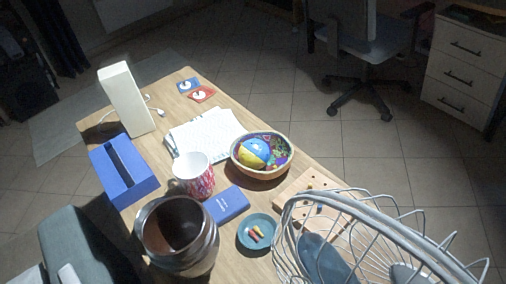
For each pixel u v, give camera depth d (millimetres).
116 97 851
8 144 2337
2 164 2170
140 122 928
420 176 1581
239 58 2659
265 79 2386
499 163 1546
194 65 2689
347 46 1686
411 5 2334
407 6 2369
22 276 908
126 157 828
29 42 2439
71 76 2928
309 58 2497
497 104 1495
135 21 3238
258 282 601
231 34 2992
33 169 2070
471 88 1583
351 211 221
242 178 784
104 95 2567
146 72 2721
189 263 513
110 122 1033
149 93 1119
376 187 1577
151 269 650
